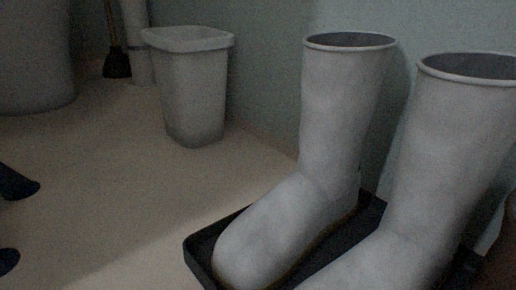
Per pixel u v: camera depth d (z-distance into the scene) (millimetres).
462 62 363
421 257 348
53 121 868
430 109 286
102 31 1447
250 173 669
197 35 794
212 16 816
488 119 268
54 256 460
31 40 810
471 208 336
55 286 417
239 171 674
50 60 876
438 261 365
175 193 601
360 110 410
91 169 664
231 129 857
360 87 388
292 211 433
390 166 528
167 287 420
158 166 682
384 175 542
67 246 478
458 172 300
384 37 453
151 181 633
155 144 769
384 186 549
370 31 468
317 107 400
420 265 346
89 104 986
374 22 477
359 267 349
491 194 419
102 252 469
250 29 711
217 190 613
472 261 451
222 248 409
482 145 283
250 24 706
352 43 474
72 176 640
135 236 500
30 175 638
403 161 334
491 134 278
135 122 878
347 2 503
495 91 256
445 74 265
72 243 483
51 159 694
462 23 389
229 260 394
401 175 340
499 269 301
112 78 1225
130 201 576
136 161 698
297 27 600
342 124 410
